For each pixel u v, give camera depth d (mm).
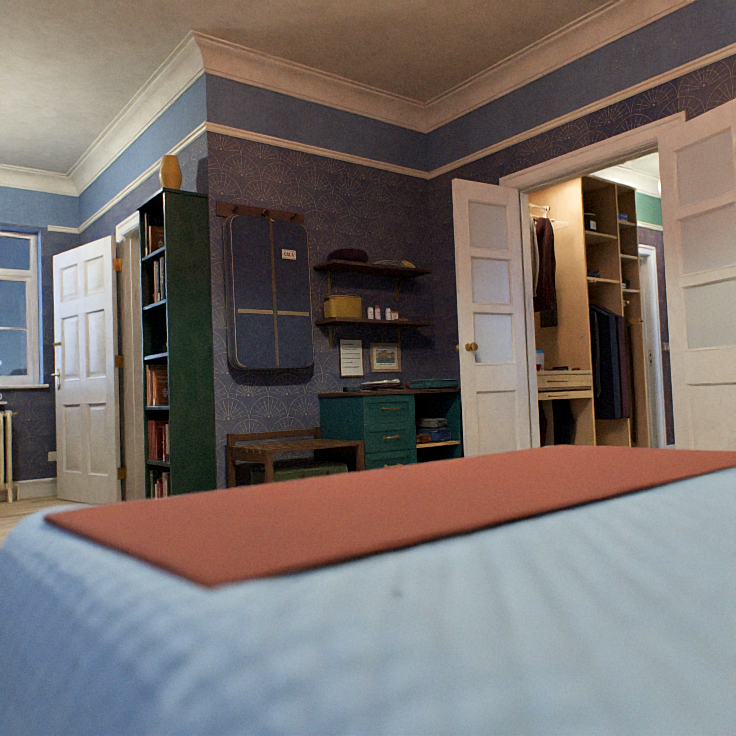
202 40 3793
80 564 779
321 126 4399
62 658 685
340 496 1069
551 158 4078
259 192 4088
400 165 4799
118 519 935
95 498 5176
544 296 4948
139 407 5111
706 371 3190
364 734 310
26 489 5747
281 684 367
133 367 5101
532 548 582
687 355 3290
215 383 3843
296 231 4098
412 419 4098
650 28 3567
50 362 5935
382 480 1246
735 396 3054
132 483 5057
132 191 4961
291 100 4269
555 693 298
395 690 326
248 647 410
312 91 4335
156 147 4564
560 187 5271
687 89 3409
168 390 3705
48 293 5958
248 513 943
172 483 3673
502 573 508
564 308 5246
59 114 4747
